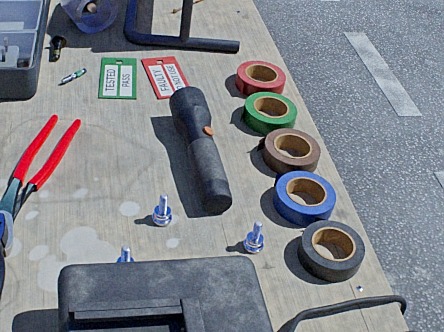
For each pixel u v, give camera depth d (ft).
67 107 2.301
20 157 2.061
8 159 2.046
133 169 2.088
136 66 2.555
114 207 1.944
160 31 2.813
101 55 2.602
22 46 2.471
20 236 1.800
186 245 1.863
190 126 2.141
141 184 2.038
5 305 1.606
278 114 2.429
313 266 1.806
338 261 1.804
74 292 1.429
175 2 3.055
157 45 2.692
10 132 2.153
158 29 2.825
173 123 2.304
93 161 2.093
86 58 2.571
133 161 2.118
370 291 1.807
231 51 2.733
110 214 1.919
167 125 2.291
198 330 1.313
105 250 1.807
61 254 1.772
